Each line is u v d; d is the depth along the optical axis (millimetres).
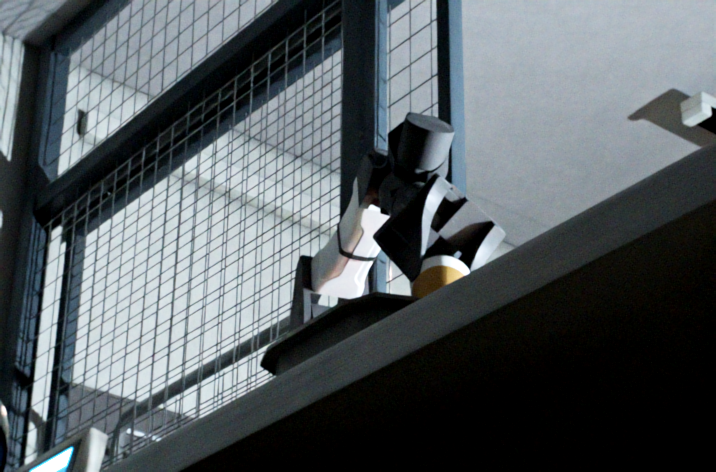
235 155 3862
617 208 1047
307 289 2092
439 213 1820
